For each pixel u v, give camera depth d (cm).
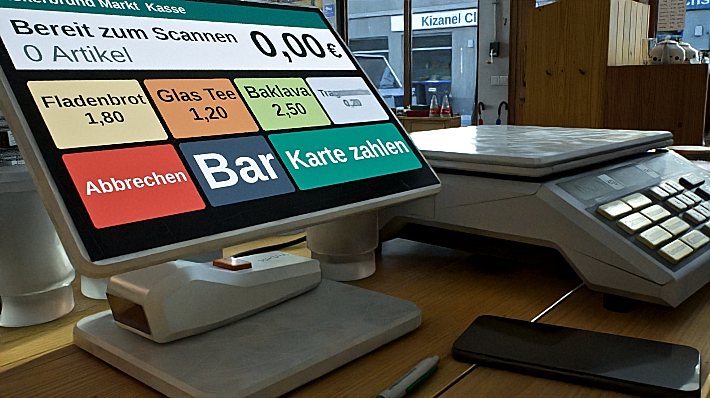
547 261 55.9
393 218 64.8
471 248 61.3
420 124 622.0
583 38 279.8
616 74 268.6
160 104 40.2
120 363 41.8
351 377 41.4
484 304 54.3
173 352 41.6
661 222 55.6
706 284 58.4
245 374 38.2
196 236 35.9
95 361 44.4
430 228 64.4
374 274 63.2
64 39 39.1
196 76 44.0
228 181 39.5
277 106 46.8
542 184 53.7
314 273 51.7
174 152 38.5
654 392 37.7
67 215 32.2
